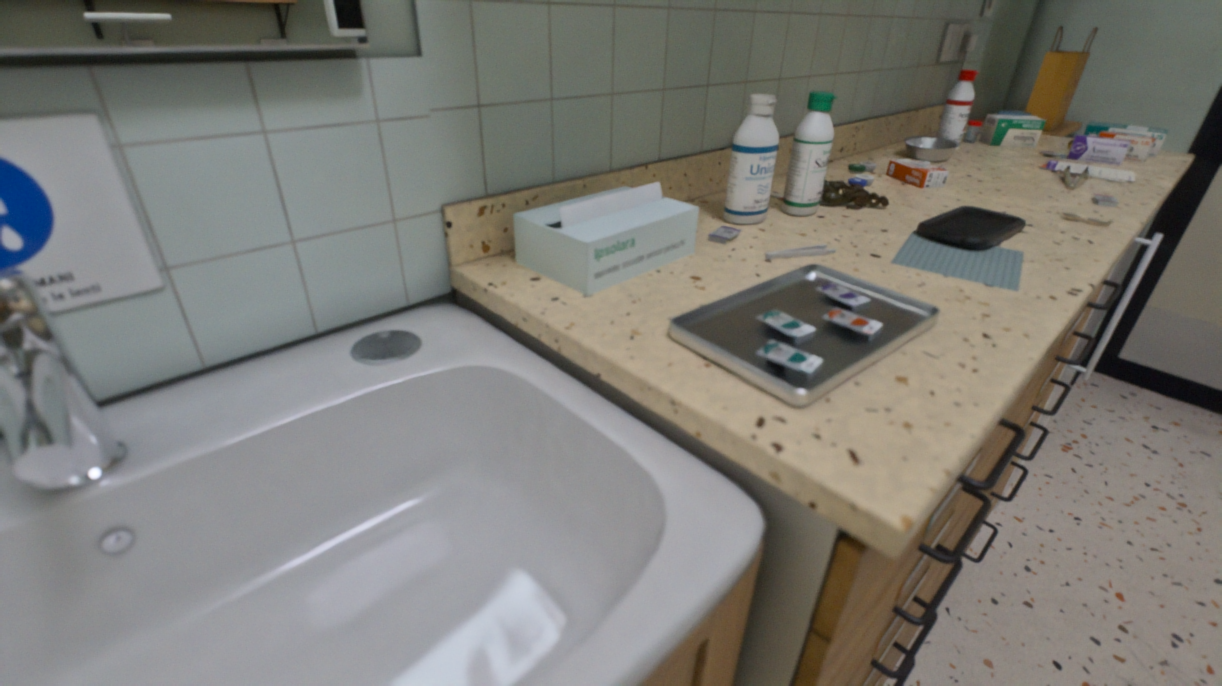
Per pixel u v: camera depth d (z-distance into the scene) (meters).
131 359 0.488
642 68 0.765
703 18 0.809
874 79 1.232
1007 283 0.668
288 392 0.510
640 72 0.765
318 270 0.569
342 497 0.534
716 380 0.475
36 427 0.313
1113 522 1.519
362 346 0.578
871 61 1.193
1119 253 0.774
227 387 0.514
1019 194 1.021
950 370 0.499
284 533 0.505
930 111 1.493
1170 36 1.639
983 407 0.452
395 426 0.550
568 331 0.540
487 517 0.557
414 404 0.555
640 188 0.691
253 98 0.480
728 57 0.877
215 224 0.494
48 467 0.312
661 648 0.320
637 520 0.455
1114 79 1.751
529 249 0.653
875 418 0.435
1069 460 1.730
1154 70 1.683
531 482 0.554
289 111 0.501
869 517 0.358
